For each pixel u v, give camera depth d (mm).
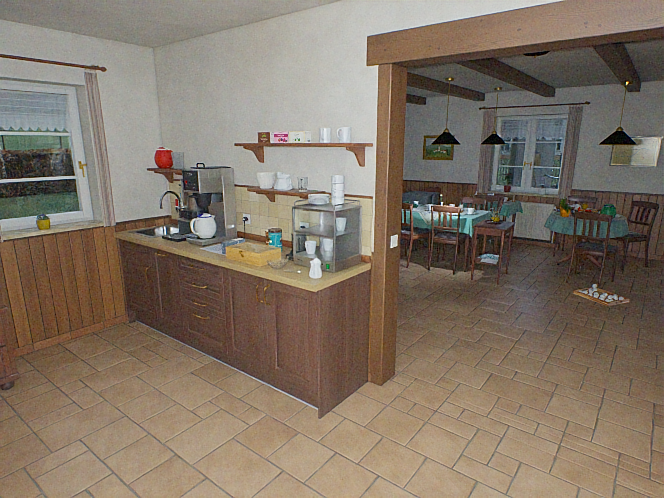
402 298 4736
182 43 3650
